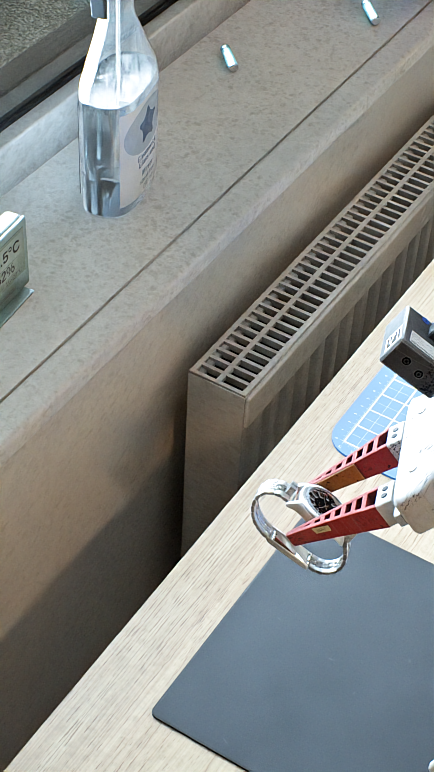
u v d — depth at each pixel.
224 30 1.618
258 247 1.536
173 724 1.113
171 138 1.462
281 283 1.529
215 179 1.415
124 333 1.254
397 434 0.969
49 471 1.316
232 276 1.506
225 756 1.095
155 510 1.586
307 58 1.583
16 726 1.492
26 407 1.176
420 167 1.695
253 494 1.291
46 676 1.507
